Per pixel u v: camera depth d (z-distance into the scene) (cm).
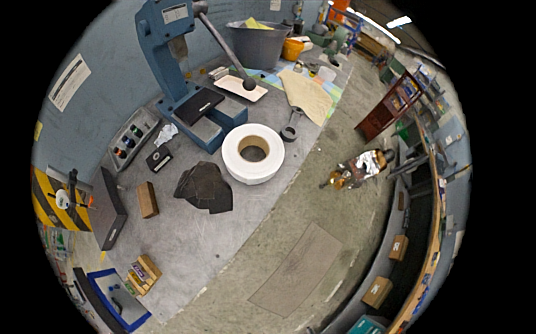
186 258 27.1
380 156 87.7
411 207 93.3
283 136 37.3
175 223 29.9
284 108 43.2
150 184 31.5
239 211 31.7
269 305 83.5
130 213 29.5
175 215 30.6
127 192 31.6
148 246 26.9
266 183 34.2
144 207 27.8
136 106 40.8
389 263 73.9
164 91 33.8
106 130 32.3
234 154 30.7
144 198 28.6
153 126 36.4
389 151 96.8
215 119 39.2
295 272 95.8
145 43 13.9
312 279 92.5
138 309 44.7
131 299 47.7
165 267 25.5
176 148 36.9
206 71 51.9
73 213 23.7
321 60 64.4
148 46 14.7
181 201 31.9
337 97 48.5
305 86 48.8
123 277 21.2
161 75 24.7
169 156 34.0
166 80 26.9
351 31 101.0
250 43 37.5
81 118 17.0
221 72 46.1
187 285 24.3
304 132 40.0
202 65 54.6
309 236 107.2
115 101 29.4
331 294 84.1
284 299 85.8
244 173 29.3
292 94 44.1
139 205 30.6
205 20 14.3
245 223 30.8
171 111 34.7
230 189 32.9
